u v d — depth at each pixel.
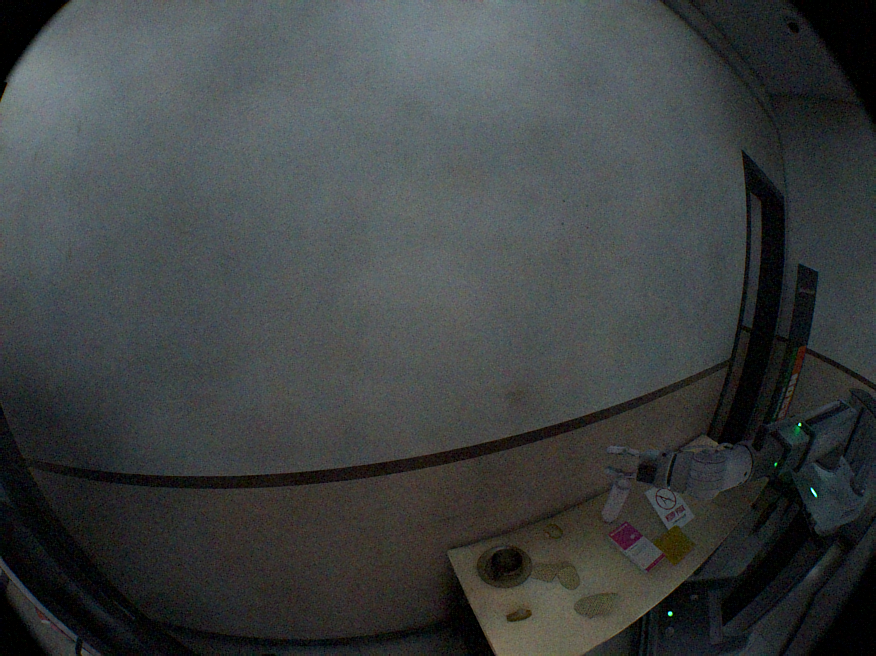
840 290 0.735
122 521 0.541
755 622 0.334
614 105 0.584
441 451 0.728
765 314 1.404
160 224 0.425
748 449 0.333
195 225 0.451
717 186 0.772
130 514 0.546
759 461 0.308
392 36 0.429
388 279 0.582
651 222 0.713
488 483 0.806
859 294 0.545
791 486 1.084
